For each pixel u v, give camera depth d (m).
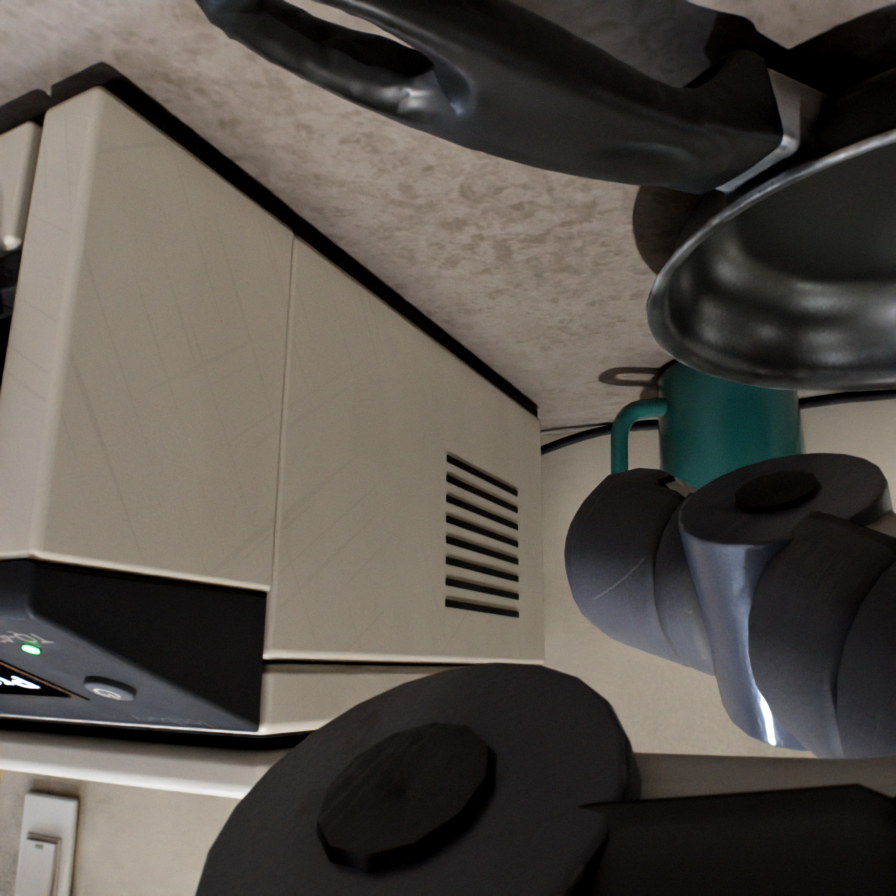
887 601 0.052
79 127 0.219
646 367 0.456
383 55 0.160
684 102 0.180
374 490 0.328
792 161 0.206
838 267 0.329
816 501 0.068
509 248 0.328
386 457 0.339
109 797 0.710
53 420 0.197
